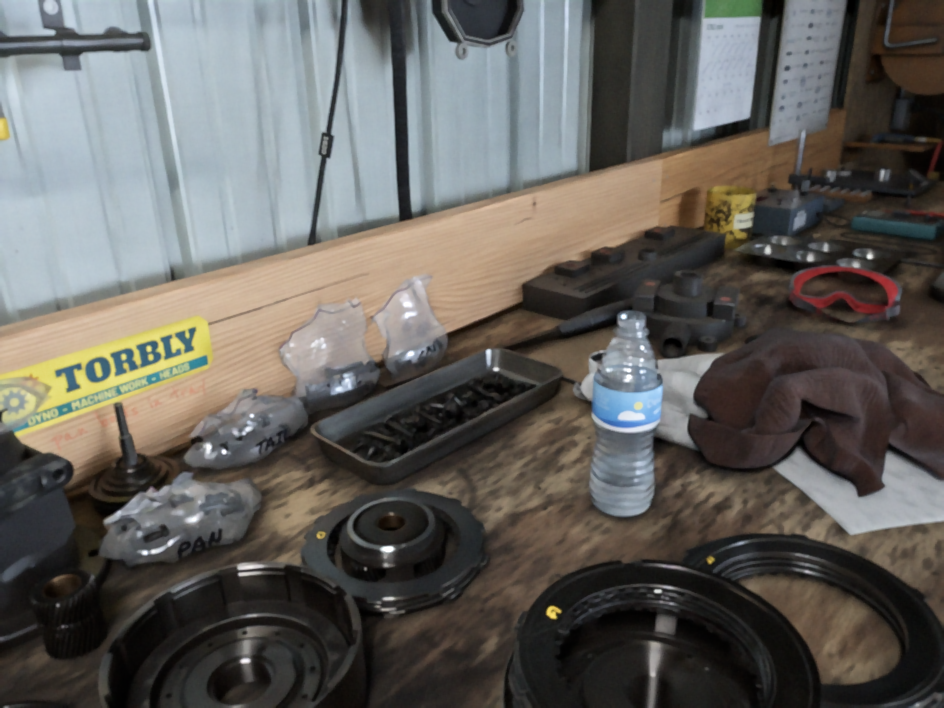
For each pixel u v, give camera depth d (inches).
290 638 23.41
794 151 83.36
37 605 23.19
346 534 27.92
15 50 27.27
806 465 33.29
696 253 59.31
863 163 102.84
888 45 91.04
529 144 57.86
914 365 42.51
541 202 51.71
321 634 23.20
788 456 34.01
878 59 96.01
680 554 27.99
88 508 31.65
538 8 54.99
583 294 49.44
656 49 60.43
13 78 31.82
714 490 31.73
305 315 39.20
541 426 37.14
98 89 34.27
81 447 32.14
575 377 42.16
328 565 26.79
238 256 41.76
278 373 38.84
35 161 33.18
